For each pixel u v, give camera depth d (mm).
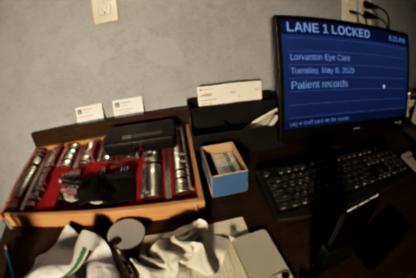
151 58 669
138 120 741
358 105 608
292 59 548
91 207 537
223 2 611
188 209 506
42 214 468
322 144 683
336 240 313
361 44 545
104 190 529
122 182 568
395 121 643
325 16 657
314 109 599
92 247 397
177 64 690
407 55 564
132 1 573
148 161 622
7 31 520
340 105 602
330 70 565
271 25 662
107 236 444
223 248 430
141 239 438
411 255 332
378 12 652
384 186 498
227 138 655
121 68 669
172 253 383
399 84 598
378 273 329
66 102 689
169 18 616
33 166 623
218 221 500
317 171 563
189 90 737
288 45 535
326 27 524
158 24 621
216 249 429
